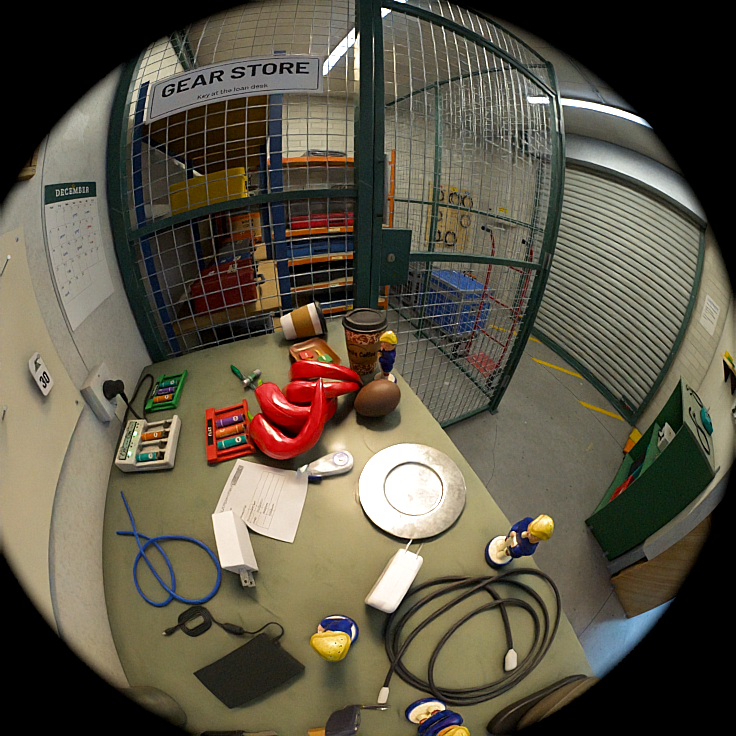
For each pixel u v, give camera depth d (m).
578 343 1.956
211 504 0.290
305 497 0.313
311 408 0.355
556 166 0.568
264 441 0.339
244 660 0.120
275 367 0.528
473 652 0.132
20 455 0.078
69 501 0.157
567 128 0.724
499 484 1.192
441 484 0.321
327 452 0.371
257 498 0.304
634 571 0.337
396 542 0.264
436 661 0.133
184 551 0.227
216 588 0.195
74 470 0.195
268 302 0.802
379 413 0.398
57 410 0.179
